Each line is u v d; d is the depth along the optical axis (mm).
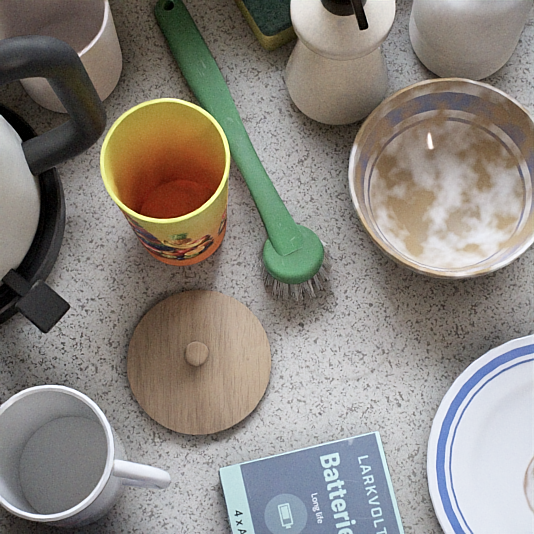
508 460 849
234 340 859
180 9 930
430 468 835
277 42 924
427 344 876
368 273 890
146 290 890
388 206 892
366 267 891
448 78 861
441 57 889
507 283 886
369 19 797
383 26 803
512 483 845
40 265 872
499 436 854
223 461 858
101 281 892
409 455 857
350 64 839
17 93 930
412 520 845
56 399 806
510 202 886
